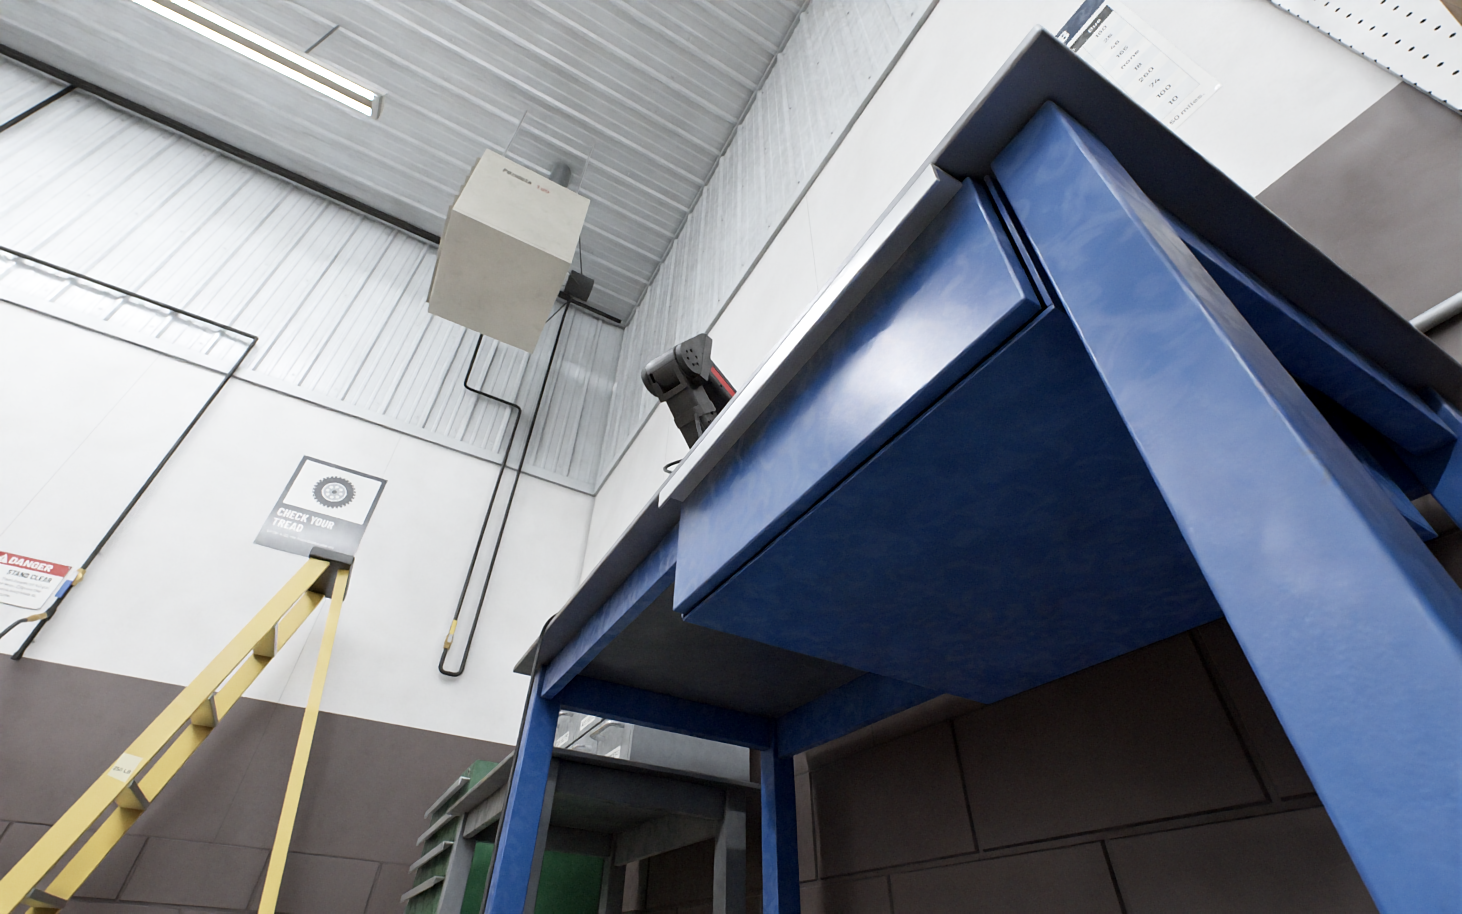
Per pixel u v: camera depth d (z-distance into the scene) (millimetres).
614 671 1185
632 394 4199
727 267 3230
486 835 1715
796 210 2605
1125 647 679
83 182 3703
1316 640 203
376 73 3913
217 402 3372
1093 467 458
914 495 491
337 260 4274
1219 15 1076
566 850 1786
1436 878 166
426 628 3246
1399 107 791
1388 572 193
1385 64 806
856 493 492
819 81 2904
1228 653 757
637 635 1062
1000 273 384
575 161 4283
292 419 3517
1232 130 983
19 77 3886
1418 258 723
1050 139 398
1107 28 1310
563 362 4758
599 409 4668
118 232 3636
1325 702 196
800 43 3419
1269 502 227
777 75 3632
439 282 3396
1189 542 247
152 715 2560
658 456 3200
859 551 555
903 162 1913
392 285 4381
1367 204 787
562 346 4824
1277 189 891
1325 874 624
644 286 5020
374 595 3214
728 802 1390
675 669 1167
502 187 3354
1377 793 180
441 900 1598
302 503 3292
